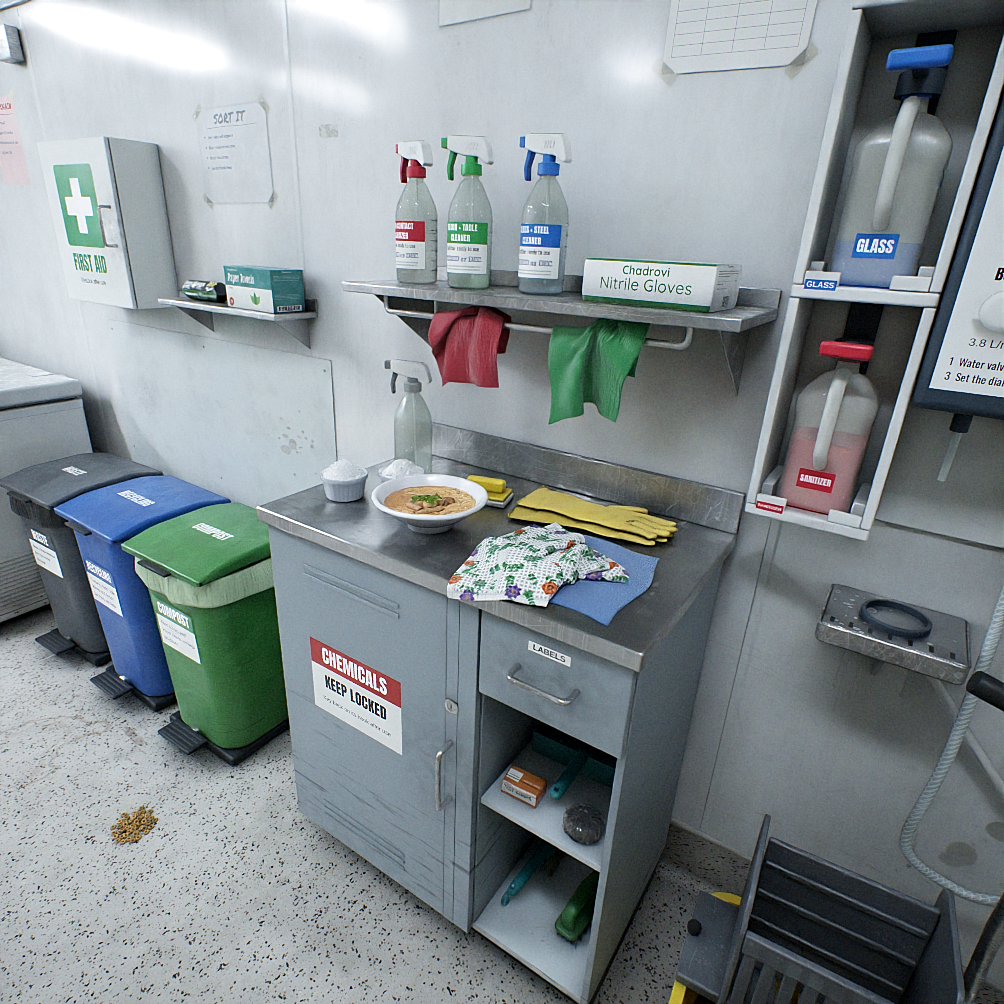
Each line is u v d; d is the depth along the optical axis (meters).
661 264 0.932
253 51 1.487
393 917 1.394
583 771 1.200
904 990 0.903
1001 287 0.752
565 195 1.175
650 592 0.962
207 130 1.649
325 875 1.479
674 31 0.996
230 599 1.583
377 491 1.140
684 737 1.313
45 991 1.233
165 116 1.728
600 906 1.048
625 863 1.117
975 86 0.820
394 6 1.252
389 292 1.172
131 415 2.321
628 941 1.366
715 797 1.394
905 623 0.994
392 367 1.294
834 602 1.045
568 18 1.079
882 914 0.876
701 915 1.034
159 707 1.954
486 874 1.264
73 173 1.796
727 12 0.949
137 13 1.667
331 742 1.335
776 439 1.021
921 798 1.054
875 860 1.230
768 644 1.219
